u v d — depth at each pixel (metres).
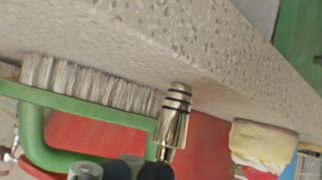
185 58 0.142
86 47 0.169
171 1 0.129
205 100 0.289
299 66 0.344
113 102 0.280
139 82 0.279
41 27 0.145
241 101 0.231
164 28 0.128
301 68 0.351
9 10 0.126
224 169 0.516
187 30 0.140
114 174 0.135
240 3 0.348
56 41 0.173
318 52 0.398
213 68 0.161
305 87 0.293
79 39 0.152
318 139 0.424
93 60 0.213
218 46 0.162
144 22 0.119
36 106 0.247
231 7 0.166
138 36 0.119
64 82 0.260
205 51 0.153
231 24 0.168
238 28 0.175
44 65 0.252
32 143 0.247
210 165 0.482
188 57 0.143
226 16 0.163
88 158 0.276
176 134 0.208
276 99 0.237
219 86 0.188
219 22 0.159
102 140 0.462
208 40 0.154
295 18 0.314
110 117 0.262
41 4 0.106
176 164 0.431
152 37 0.123
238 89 0.187
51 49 0.210
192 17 0.141
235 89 0.185
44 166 0.255
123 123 0.270
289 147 0.370
